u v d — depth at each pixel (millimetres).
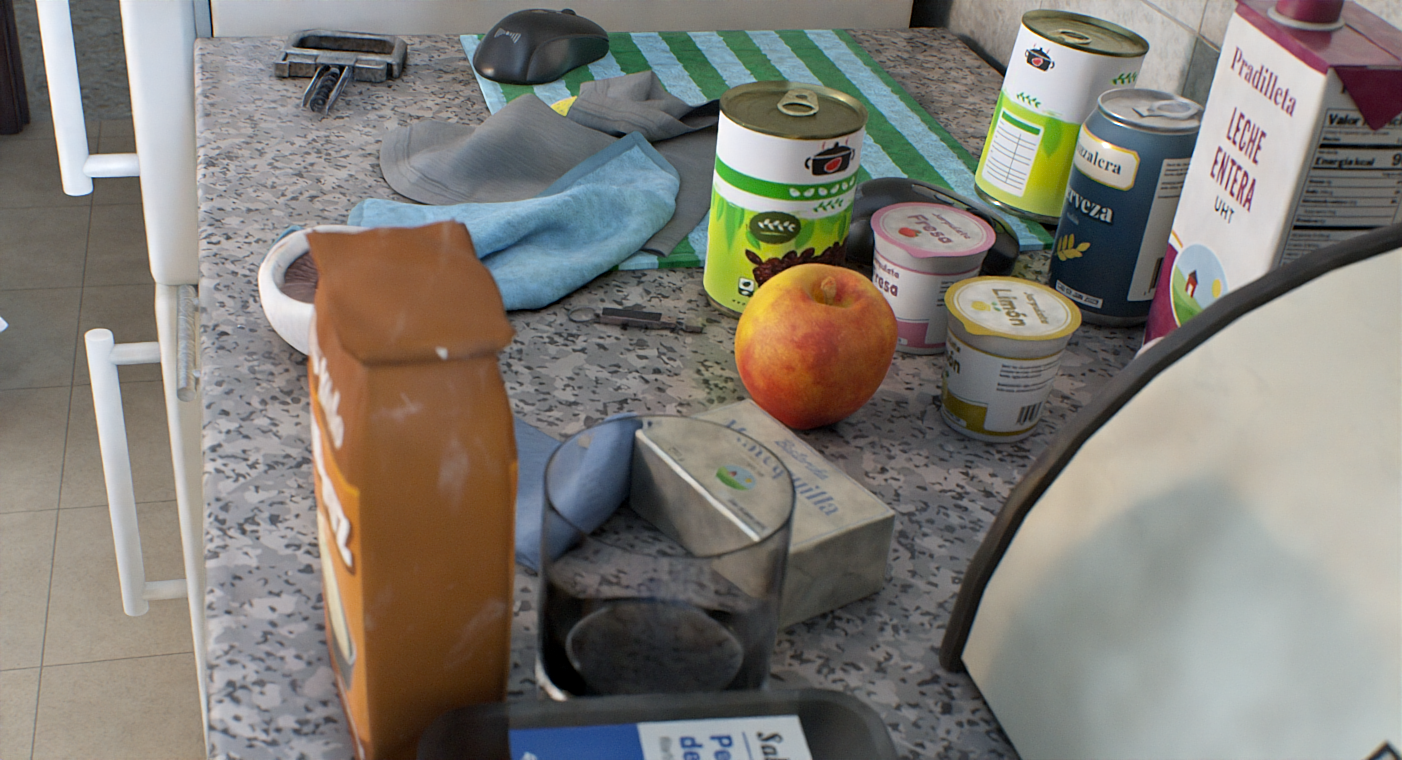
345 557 489
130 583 1464
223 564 638
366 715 520
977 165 1027
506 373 777
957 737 581
